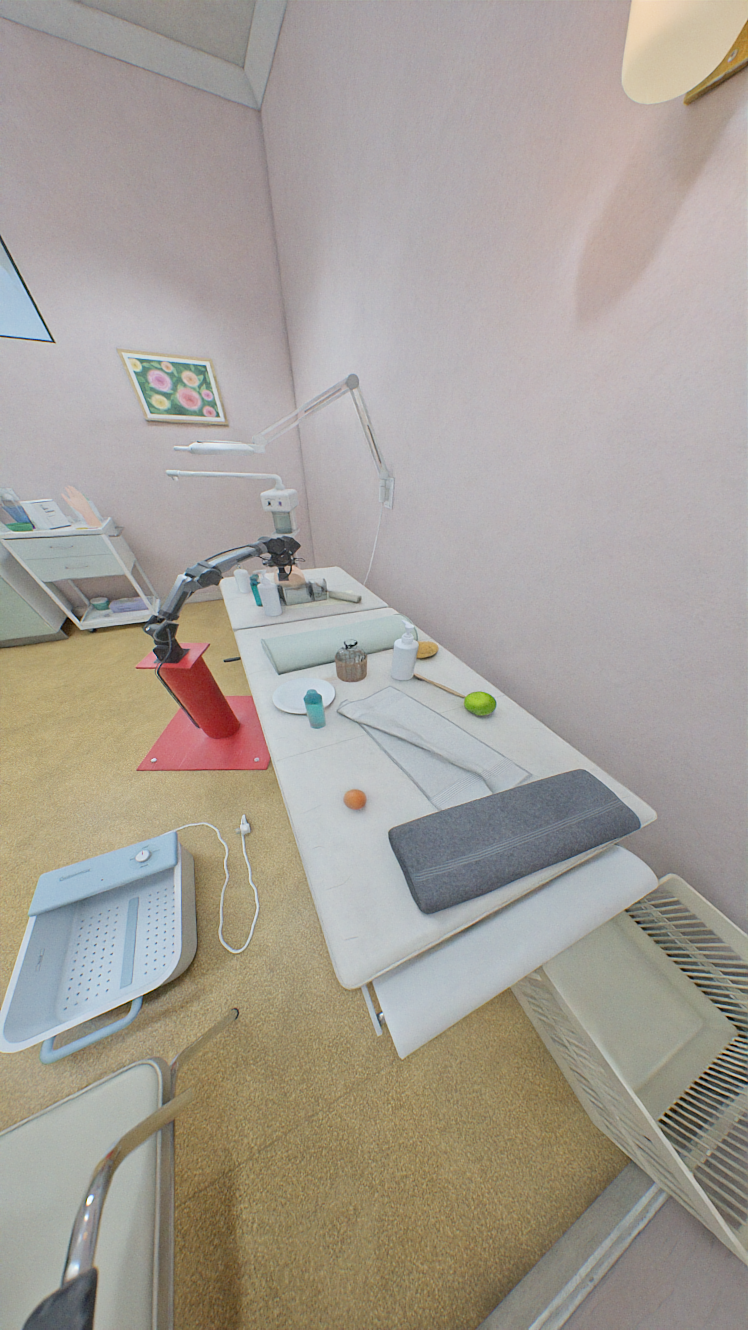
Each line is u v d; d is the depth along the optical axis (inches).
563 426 26.68
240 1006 29.95
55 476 72.18
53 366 61.16
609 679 30.39
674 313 19.20
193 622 93.70
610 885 24.06
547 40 20.14
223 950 33.23
